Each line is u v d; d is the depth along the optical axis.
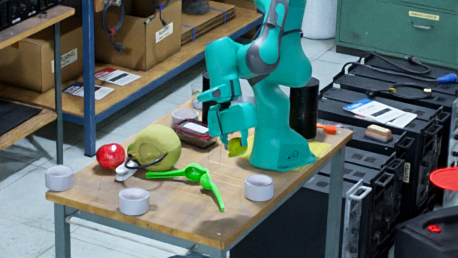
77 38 6.695
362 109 5.710
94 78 6.241
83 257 5.478
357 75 6.129
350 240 5.080
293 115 4.520
